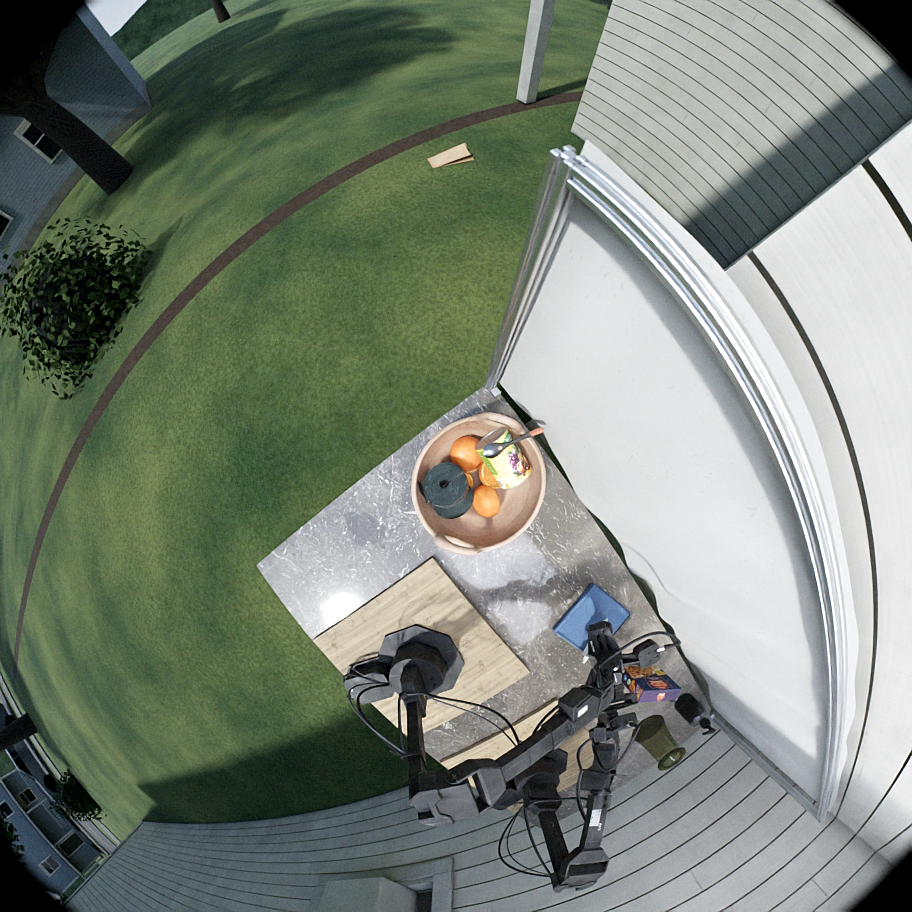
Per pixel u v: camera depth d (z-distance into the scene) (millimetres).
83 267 1130
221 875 689
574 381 444
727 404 214
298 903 549
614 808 738
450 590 725
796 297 121
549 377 499
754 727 479
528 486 699
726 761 610
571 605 740
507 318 401
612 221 157
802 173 611
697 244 144
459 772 309
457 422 650
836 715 131
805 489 138
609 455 492
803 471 138
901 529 93
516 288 326
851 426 123
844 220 59
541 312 381
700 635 546
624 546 724
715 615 425
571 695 430
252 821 1428
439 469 650
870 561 130
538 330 420
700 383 230
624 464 460
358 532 744
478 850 814
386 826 1158
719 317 141
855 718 138
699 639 551
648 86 892
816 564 148
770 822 270
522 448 691
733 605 364
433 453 690
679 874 310
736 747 630
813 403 151
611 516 635
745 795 431
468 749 710
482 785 308
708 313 145
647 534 528
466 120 1661
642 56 713
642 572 668
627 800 740
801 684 246
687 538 392
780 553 218
